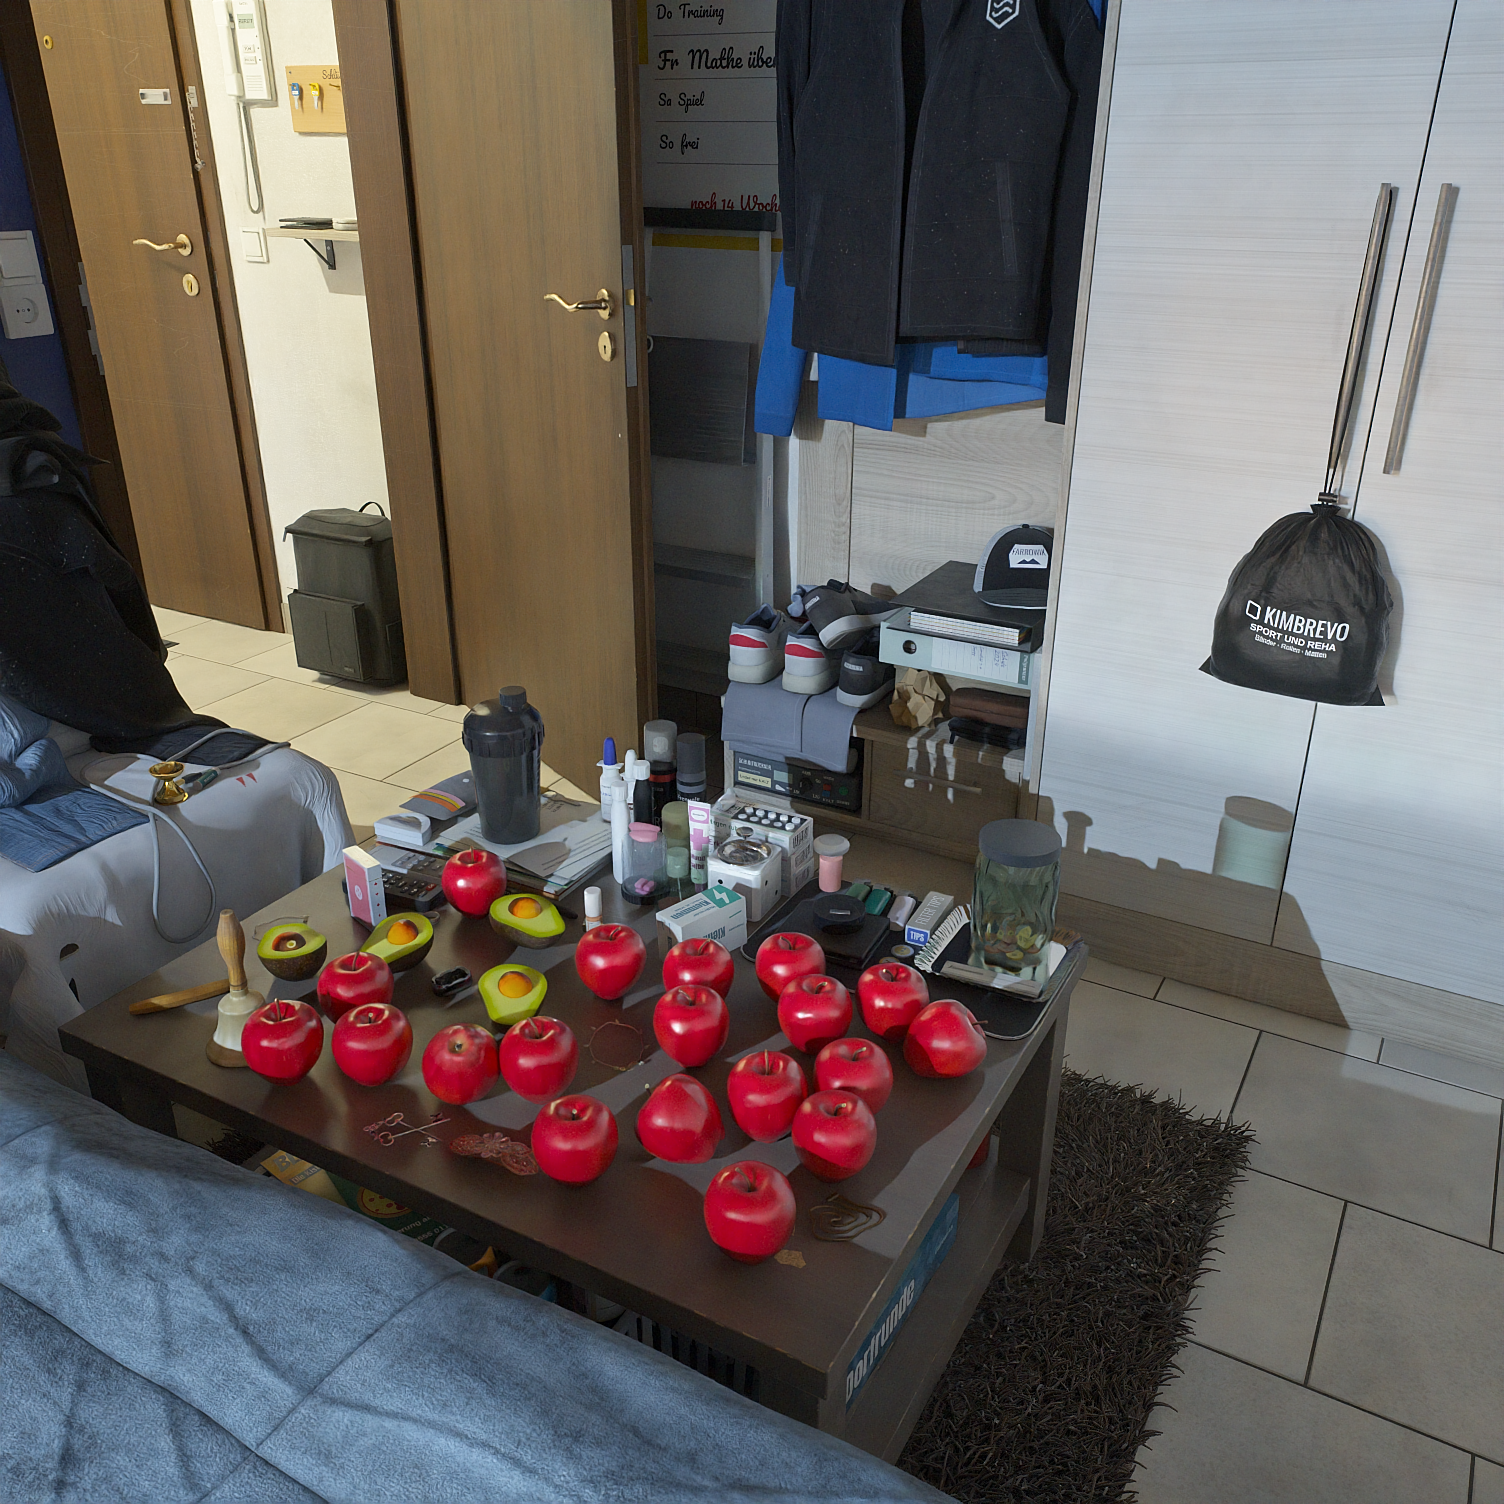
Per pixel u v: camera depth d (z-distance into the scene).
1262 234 1.860
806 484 2.918
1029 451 2.658
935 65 2.220
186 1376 0.912
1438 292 1.786
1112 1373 1.582
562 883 1.690
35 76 2.192
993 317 2.296
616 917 1.659
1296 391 1.909
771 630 2.795
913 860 2.720
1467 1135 1.984
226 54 3.246
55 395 2.340
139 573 2.534
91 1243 1.013
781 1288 1.129
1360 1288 1.722
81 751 1.980
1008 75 2.168
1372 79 1.739
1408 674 1.972
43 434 1.965
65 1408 0.888
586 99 2.314
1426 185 1.751
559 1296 1.441
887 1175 1.251
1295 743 2.087
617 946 1.461
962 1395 1.538
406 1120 1.319
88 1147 1.115
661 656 3.122
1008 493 2.710
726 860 1.636
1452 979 2.102
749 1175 1.143
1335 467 1.882
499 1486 0.829
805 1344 1.077
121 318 3.759
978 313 2.311
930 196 2.277
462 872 1.612
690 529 3.138
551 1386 0.896
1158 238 1.925
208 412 3.728
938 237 2.292
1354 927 2.147
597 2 2.219
